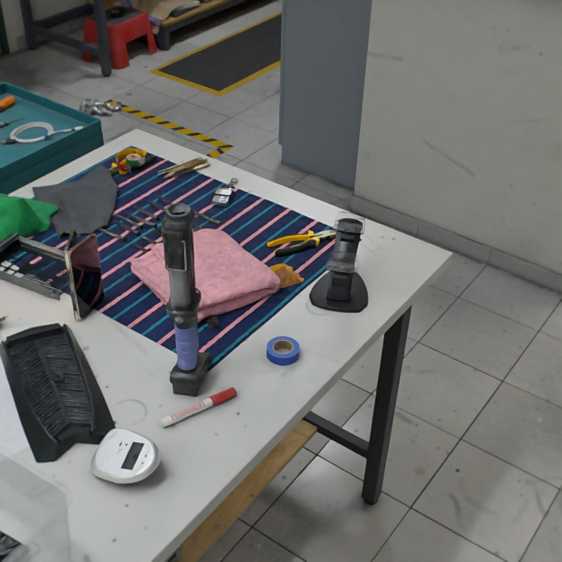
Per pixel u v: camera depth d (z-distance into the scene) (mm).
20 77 4239
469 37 2636
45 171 2007
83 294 1467
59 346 1415
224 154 3636
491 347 2660
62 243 1676
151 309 1517
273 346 1420
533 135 2674
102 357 1413
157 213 1775
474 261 3039
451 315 2785
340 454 2288
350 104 3212
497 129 2741
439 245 3116
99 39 4146
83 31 4772
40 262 1622
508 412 2432
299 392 1358
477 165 2857
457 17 2626
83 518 1151
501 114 2705
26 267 1608
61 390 1331
